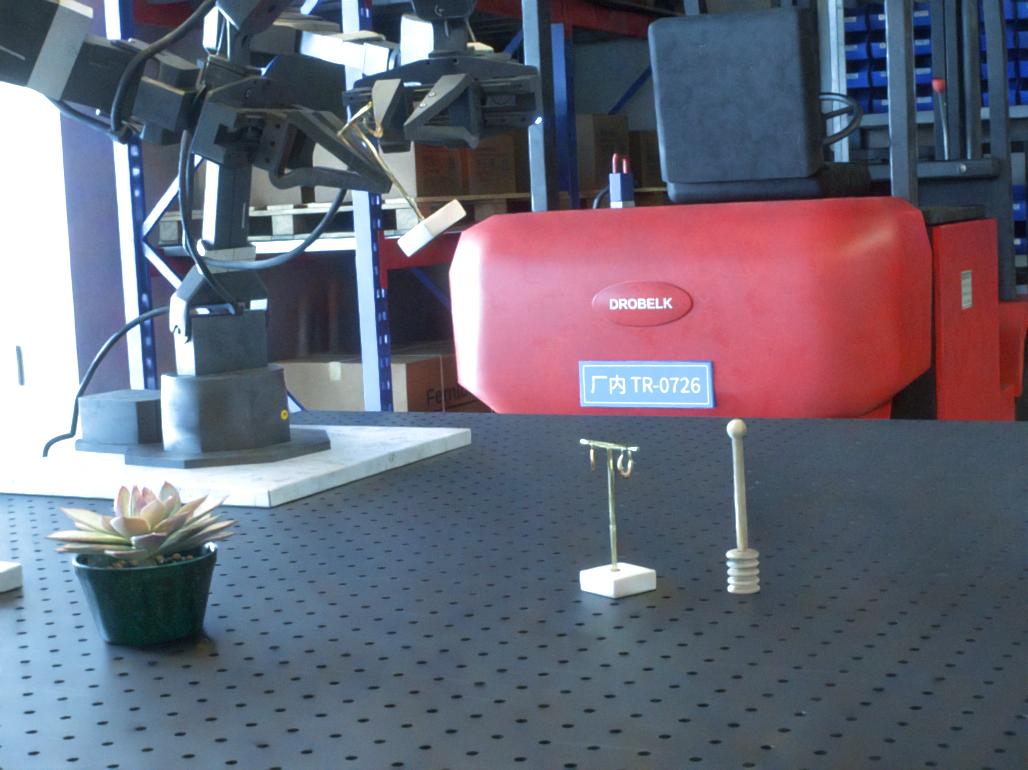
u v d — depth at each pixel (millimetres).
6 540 1340
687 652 918
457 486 1497
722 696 834
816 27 5863
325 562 1201
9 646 999
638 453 1635
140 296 5765
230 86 1083
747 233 3760
